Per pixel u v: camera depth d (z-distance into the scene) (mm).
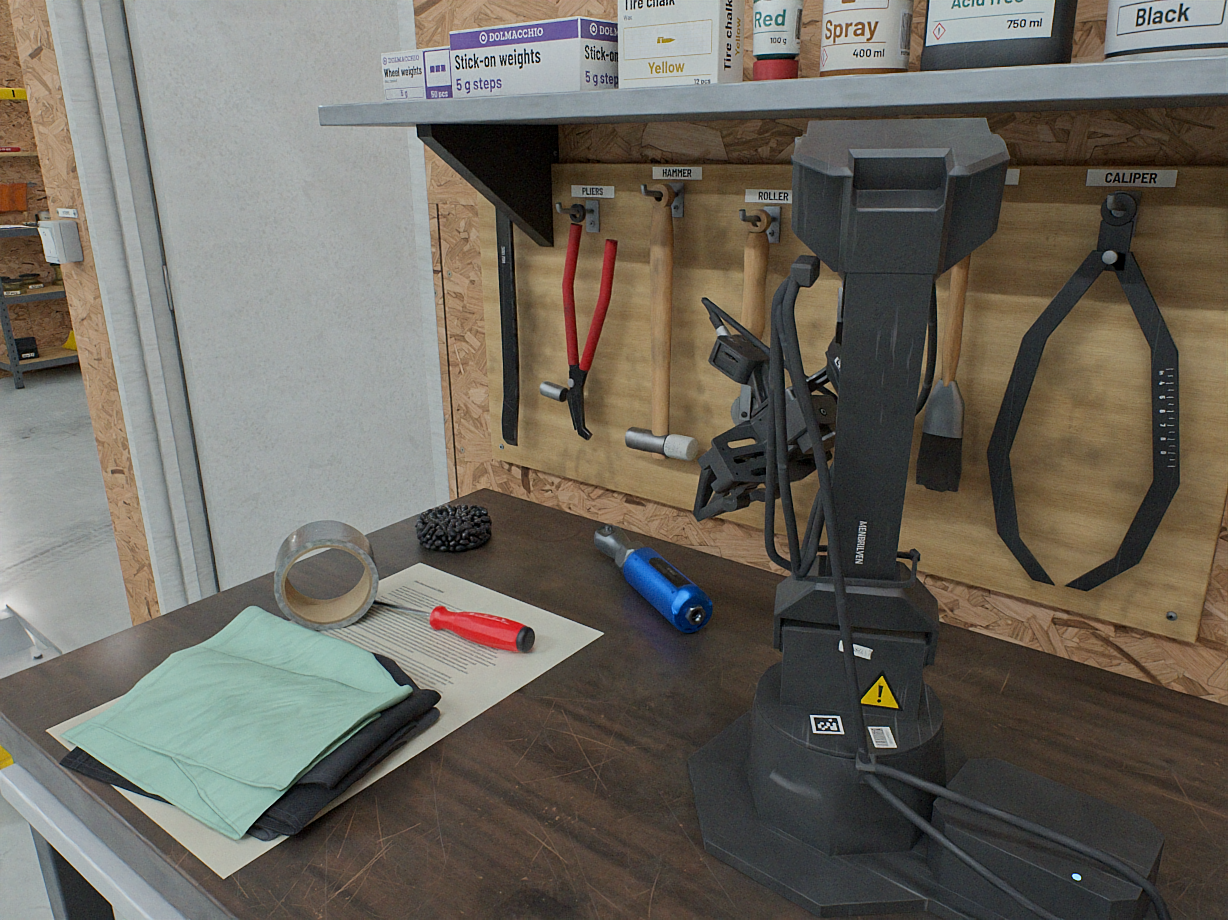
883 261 441
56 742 728
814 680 611
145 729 711
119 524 2067
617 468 1087
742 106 652
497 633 838
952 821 554
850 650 538
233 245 1947
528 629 835
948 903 552
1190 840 612
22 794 738
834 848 588
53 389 5400
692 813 642
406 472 2423
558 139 1036
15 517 3524
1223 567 738
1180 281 692
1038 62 596
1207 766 684
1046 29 589
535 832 627
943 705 761
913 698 599
